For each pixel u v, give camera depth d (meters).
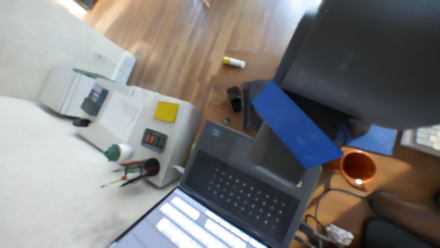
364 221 0.307
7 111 0.640
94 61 1.340
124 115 0.580
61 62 1.104
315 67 0.051
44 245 0.195
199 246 0.201
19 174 0.306
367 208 0.310
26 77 0.941
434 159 0.288
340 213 0.324
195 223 0.238
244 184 0.282
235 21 1.413
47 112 0.869
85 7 2.563
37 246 0.190
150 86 1.592
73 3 2.387
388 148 0.316
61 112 0.811
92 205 0.304
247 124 0.223
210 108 0.490
